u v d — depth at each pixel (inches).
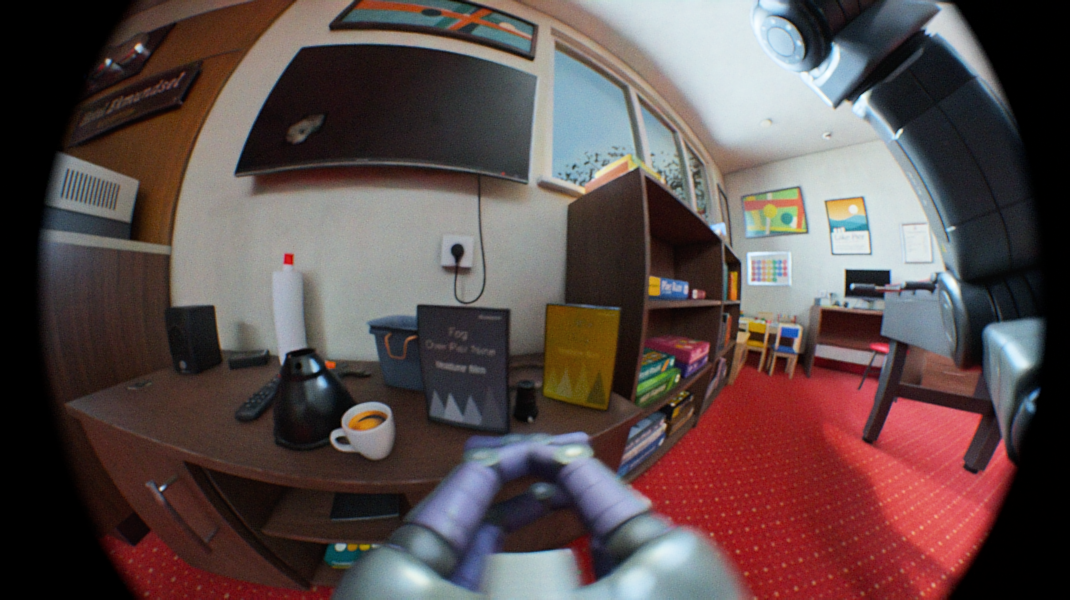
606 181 19.94
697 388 32.05
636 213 15.80
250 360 6.18
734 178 71.15
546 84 23.38
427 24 11.45
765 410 27.24
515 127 18.97
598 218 20.52
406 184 16.98
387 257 16.96
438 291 19.82
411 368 12.36
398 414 9.46
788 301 51.87
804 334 43.15
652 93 40.50
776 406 26.65
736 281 43.95
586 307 12.70
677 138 52.40
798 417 19.22
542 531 9.33
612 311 11.92
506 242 22.98
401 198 16.95
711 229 24.80
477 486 2.29
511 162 19.26
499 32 17.24
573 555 10.65
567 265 26.27
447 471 6.30
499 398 9.52
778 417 22.82
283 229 10.09
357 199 14.51
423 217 18.38
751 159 54.81
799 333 34.69
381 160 13.01
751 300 70.90
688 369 25.29
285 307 8.89
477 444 3.92
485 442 4.00
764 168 53.27
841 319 26.01
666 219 25.10
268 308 9.62
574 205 24.61
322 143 9.26
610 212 18.80
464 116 16.10
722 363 40.26
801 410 20.53
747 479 13.53
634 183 15.60
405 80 11.86
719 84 28.42
